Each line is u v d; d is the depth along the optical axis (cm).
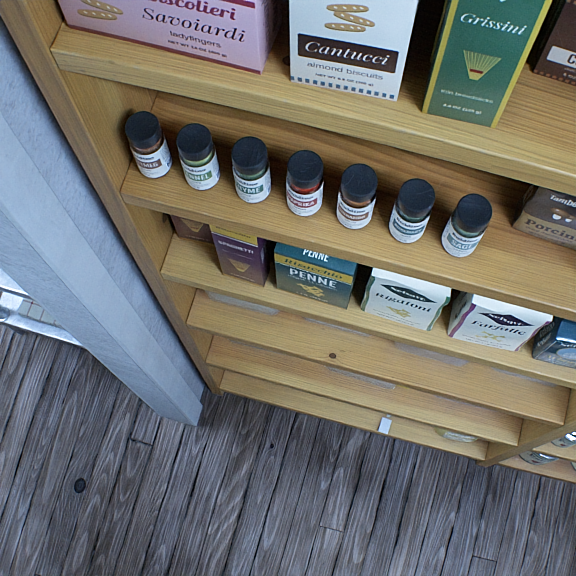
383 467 250.9
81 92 85.4
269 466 251.3
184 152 96.7
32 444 253.4
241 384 244.9
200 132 97.5
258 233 107.3
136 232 121.1
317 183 97.1
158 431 254.7
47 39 73.6
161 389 193.2
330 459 251.8
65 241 106.9
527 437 193.8
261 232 106.6
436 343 135.4
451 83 66.3
